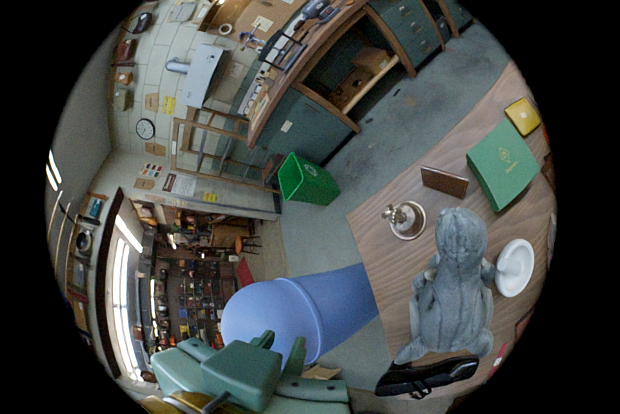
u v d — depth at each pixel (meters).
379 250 0.335
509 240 0.084
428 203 0.255
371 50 0.786
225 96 1.190
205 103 1.169
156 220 2.354
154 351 0.827
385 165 1.076
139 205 1.923
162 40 0.377
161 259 2.832
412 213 0.239
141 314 1.545
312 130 1.213
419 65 0.720
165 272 2.825
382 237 0.336
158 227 2.585
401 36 0.482
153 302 2.201
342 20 0.434
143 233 2.584
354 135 1.369
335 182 1.500
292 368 0.069
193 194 1.571
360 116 1.323
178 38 0.462
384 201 0.347
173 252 3.379
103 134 0.595
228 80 1.058
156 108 0.931
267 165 1.996
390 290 0.286
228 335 0.371
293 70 0.729
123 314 0.857
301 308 0.479
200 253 3.529
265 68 1.040
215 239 2.870
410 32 0.423
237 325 0.385
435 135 0.735
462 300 0.062
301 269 1.702
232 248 3.602
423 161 0.270
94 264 0.383
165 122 1.121
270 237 2.461
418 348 0.080
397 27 0.421
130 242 1.792
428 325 0.081
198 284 3.274
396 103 0.993
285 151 1.347
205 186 1.737
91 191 0.549
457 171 0.202
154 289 2.425
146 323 1.532
